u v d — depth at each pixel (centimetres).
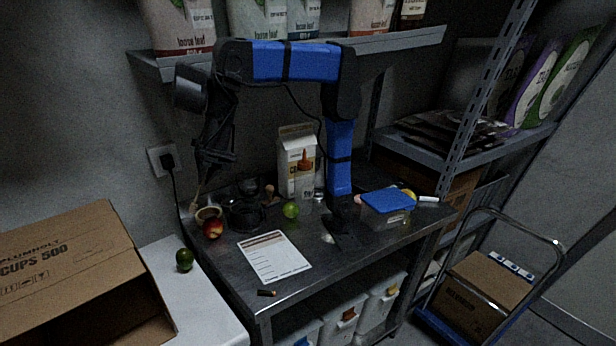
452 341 148.7
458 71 110.4
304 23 66.9
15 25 51.9
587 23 116.2
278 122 92.8
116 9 56.5
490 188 141.9
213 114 50.4
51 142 63.1
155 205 88.7
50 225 60.6
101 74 60.6
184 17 48.1
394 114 118.9
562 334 168.6
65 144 64.7
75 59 57.4
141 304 71.7
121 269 50.3
